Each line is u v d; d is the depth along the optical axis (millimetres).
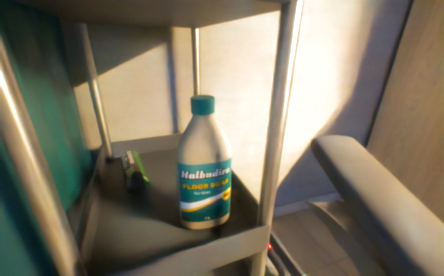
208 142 341
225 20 395
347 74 936
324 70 887
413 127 927
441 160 850
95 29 583
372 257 150
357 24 854
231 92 787
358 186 166
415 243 127
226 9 271
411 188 963
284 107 273
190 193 367
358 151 204
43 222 217
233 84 777
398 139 990
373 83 1009
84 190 488
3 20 252
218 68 736
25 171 193
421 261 119
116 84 651
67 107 452
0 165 220
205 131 334
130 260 346
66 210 366
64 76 442
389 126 1020
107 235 391
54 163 341
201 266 330
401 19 918
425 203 919
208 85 748
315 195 1194
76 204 427
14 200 238
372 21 873
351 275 852
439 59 820
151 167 607
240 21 701
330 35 833
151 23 477
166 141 700
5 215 232
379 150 1079
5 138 179
